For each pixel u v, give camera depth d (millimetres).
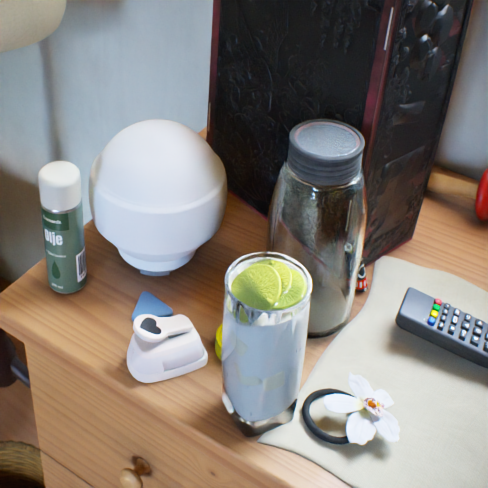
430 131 753
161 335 667
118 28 1204
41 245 1651
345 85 697
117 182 724
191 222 726
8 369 1418
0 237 1740
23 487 1305
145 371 679
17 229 1679
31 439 1547
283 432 646
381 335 735
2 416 1591
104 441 812
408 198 796
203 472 721
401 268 812
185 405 669
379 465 621
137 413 692
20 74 1409
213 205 738
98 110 1328
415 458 626
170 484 772
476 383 690
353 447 635
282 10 731
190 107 1195
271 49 765
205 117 1187
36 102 1421
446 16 667
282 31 741
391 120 696
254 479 629
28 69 1388
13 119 1490
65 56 1311
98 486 877
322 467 620
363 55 666
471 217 892
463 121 931
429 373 699
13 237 1705
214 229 759
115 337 732
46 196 705
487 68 879
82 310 760
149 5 1143
